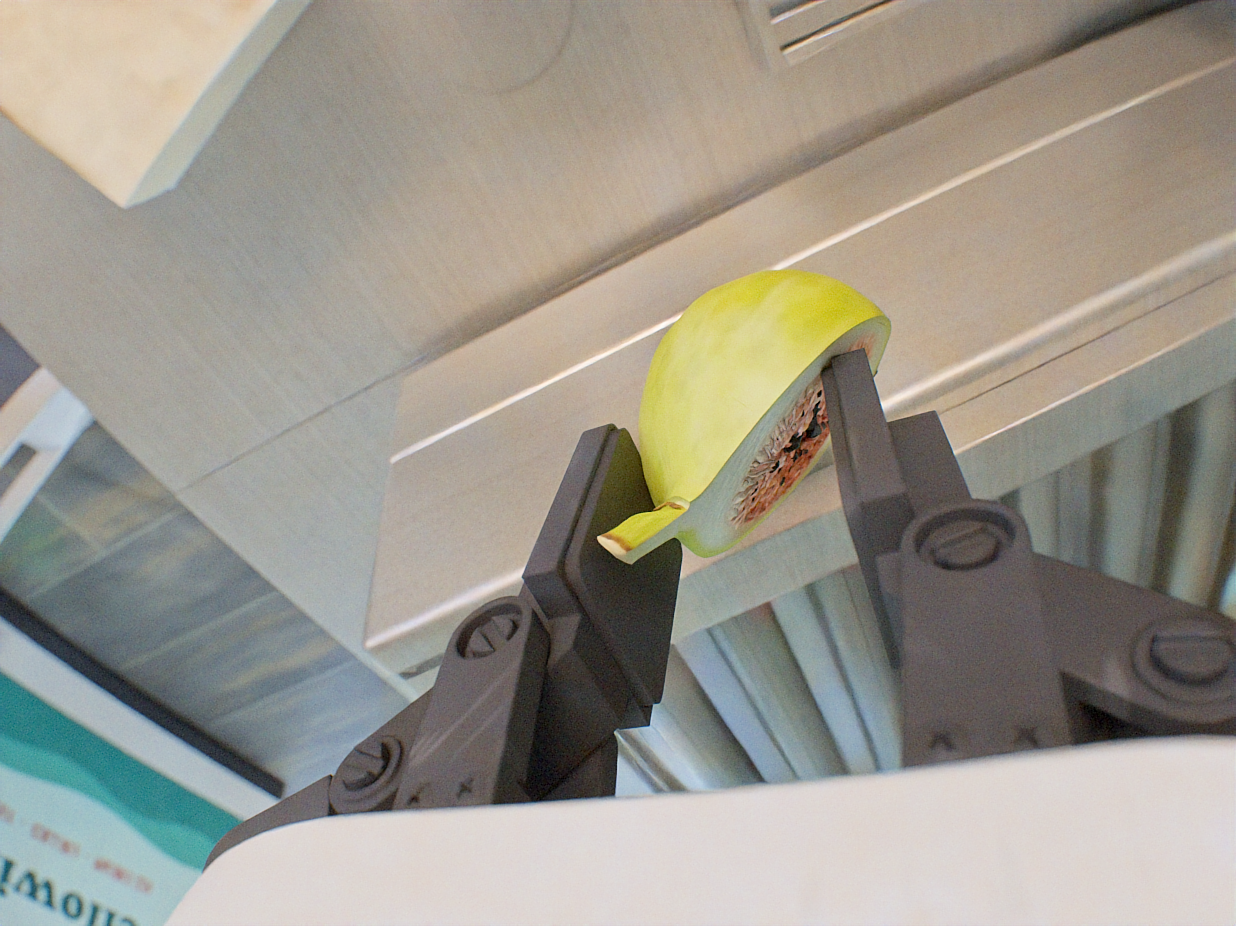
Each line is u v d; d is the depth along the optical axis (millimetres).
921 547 70
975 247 189
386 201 268
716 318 106
